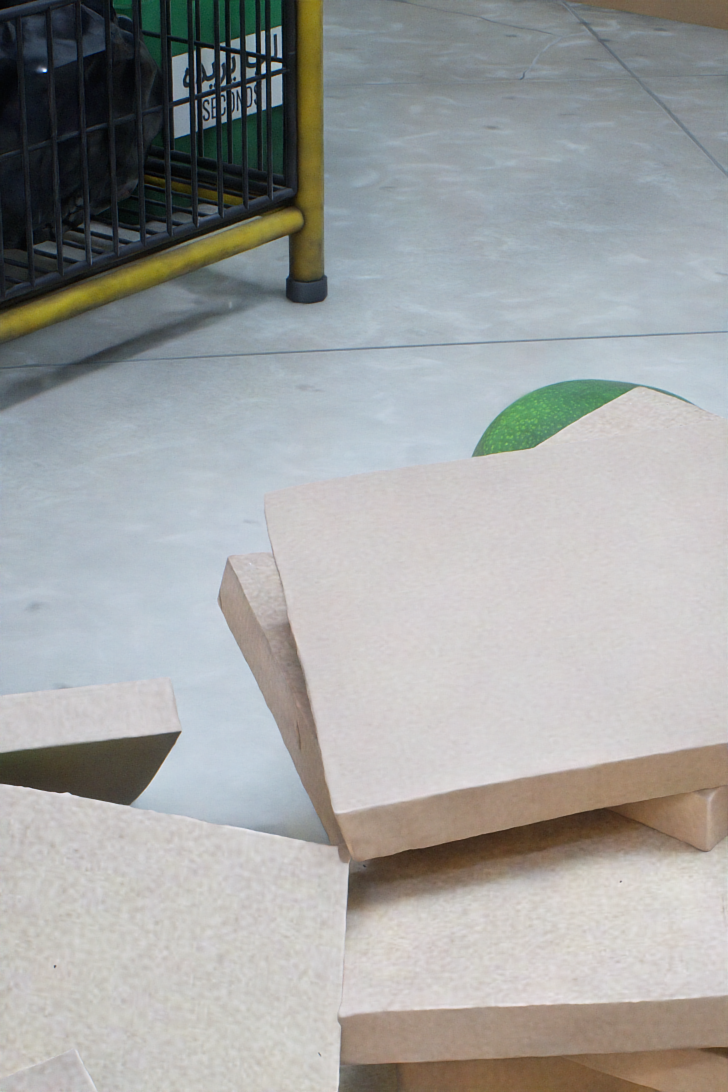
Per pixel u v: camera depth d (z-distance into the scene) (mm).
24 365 1151
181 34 1292
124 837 610
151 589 961
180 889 610
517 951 622
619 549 693
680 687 645
